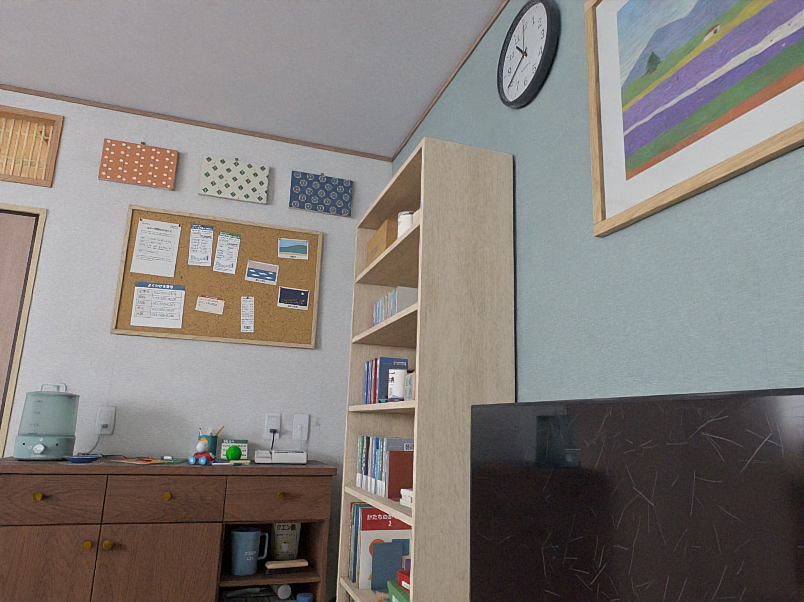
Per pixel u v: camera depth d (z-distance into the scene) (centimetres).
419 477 143.3
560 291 142.9
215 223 267.3
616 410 80.4
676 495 68.9
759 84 92.8
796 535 54.7
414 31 207.1
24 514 185.4
